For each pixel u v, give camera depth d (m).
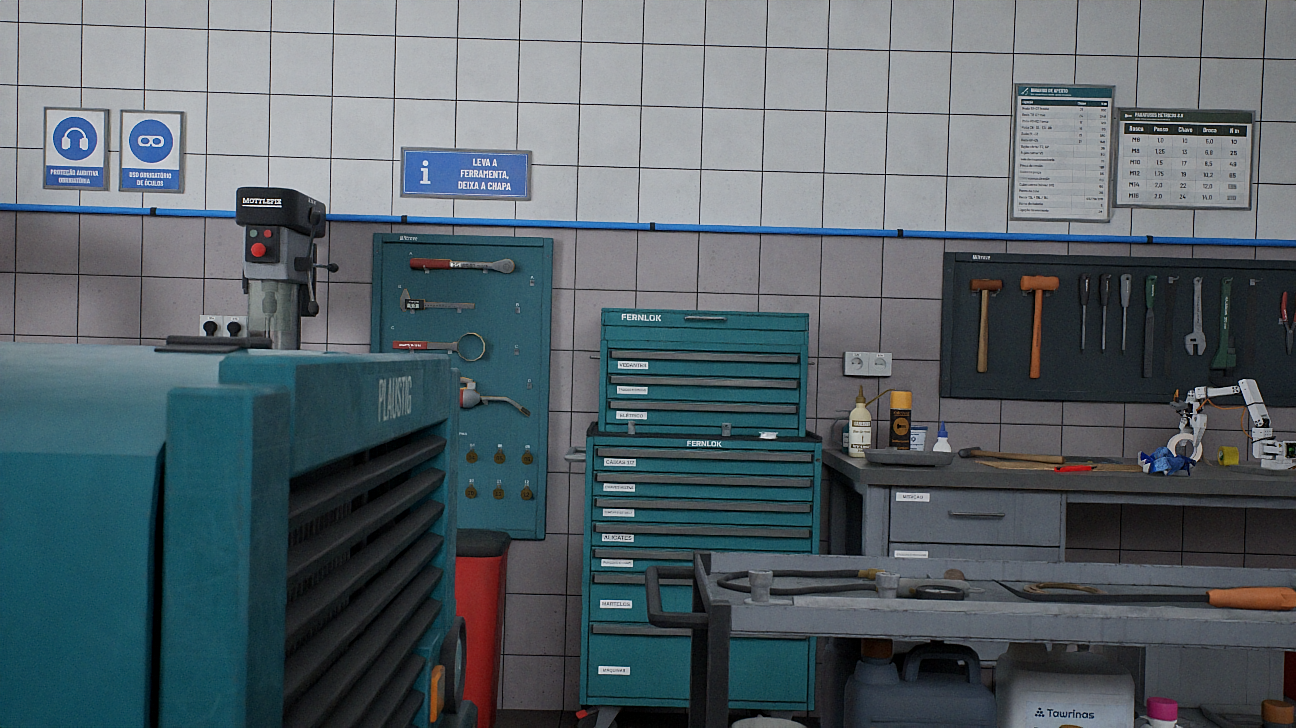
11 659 0.814
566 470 4.150
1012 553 3.483
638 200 4.136
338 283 4.135
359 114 4.125
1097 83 4.137
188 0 4.116
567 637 4.161
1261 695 3.781
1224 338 4.116
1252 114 4.133
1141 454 3.603
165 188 4.117
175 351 1.223
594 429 3.880
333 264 3.899
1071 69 4.136
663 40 4.127
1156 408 4.157
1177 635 1.678
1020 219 4.135
